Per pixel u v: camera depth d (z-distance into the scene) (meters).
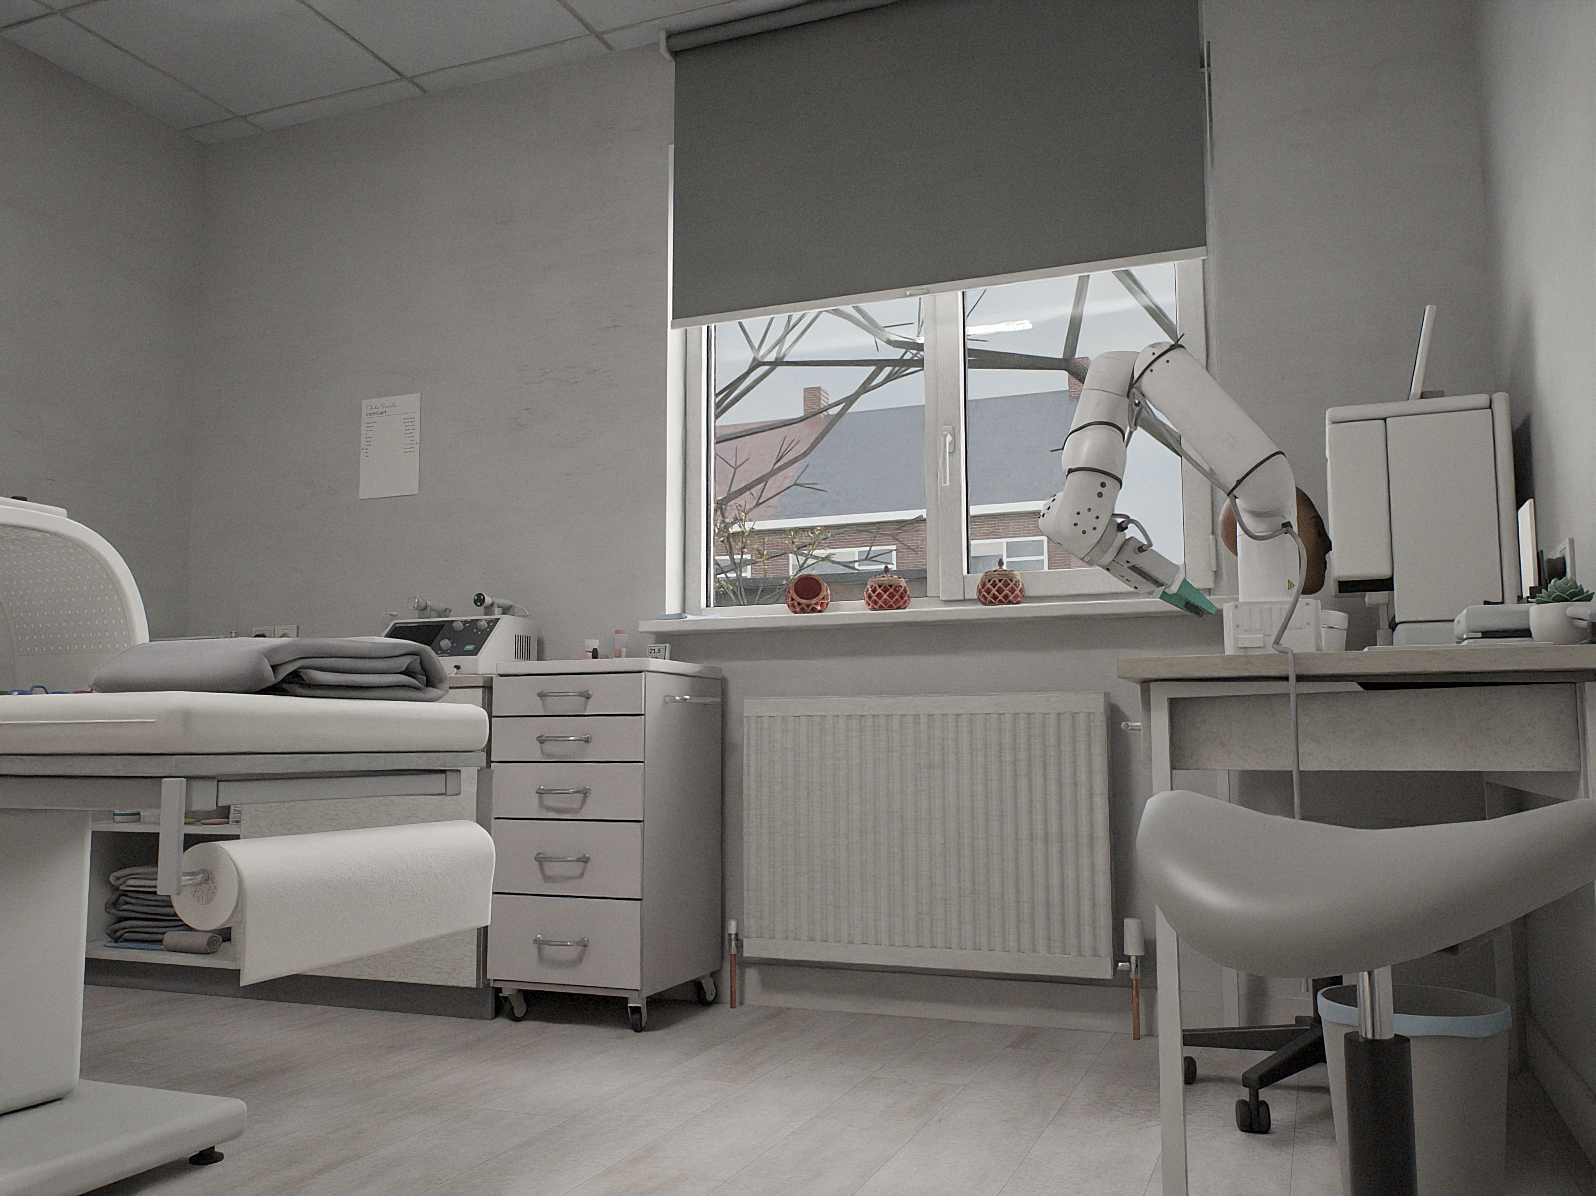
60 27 3.504
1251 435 1.728
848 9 3.332
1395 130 2.858
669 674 3.042
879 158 3.292
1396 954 0.976
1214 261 3.080
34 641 2.305
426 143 3.856
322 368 3.924
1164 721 1.741
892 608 3.145
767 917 3.127
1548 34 1.993
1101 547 1.920
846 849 3.069
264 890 1.532
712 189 3.463
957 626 3.121
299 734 1.660
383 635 3.451
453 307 3.764
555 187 3.670
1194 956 2.855
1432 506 2.324
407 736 1.857
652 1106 2.317
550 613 3.547
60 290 3.676
